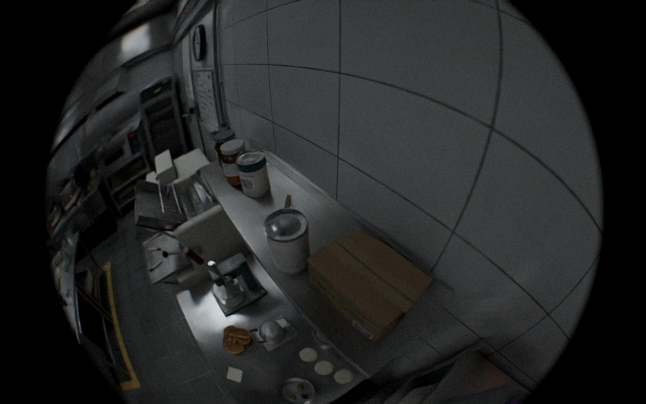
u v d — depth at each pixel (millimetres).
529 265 242
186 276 1215
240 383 749
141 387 905
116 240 2287
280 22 439
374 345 376
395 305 339
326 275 386
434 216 393
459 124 277
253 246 555
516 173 228
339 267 398
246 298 1090
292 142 673
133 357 1156
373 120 407
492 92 205
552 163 164
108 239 2278
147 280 1921
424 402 309
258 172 639
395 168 421
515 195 241
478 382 306
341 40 354
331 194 634
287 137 683
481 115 239
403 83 316
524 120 182
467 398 222
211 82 1062
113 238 2307
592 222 103
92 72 1027
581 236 130
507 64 157
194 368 1320
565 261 167
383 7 244
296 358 880
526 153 201
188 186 1430
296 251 451
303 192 703
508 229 269
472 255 349
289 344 933
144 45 1576
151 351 1308
